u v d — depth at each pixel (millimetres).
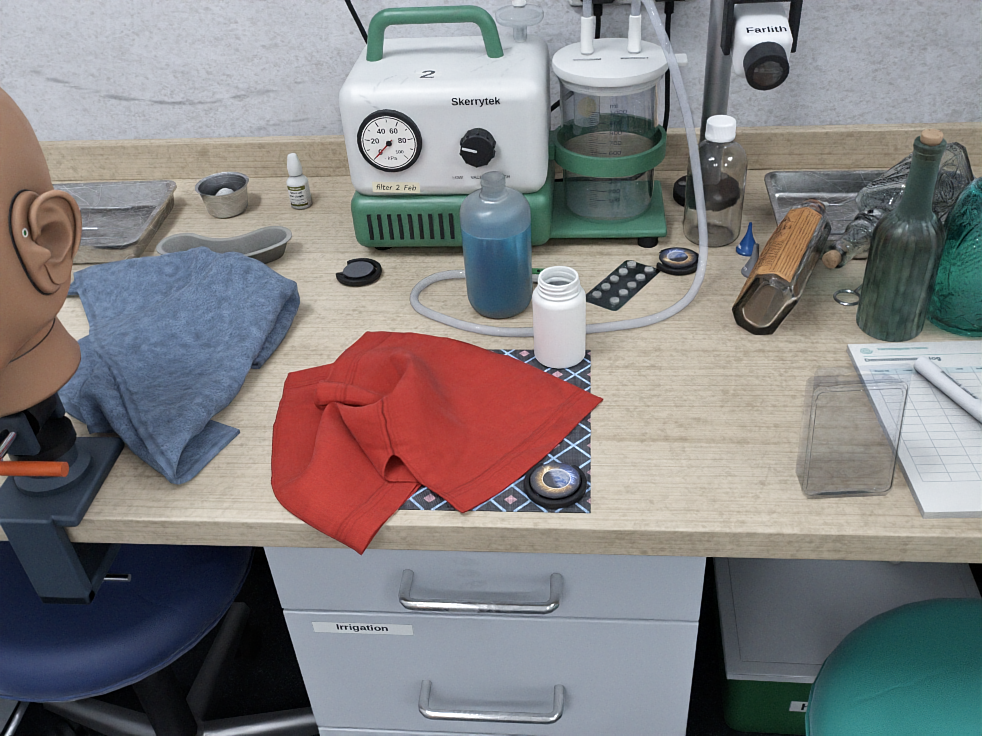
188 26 1145
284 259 1053
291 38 1144
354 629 870
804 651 1302
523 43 1000
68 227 633
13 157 601
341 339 923
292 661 1531
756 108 1151
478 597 829
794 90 1134
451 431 780
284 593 847
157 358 890
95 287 998
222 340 892
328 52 1151
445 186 981
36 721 1469
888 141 1129
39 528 733
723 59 1005
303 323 949
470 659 884
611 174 979
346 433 779
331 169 1210
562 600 822
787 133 1133
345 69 1162
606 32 1110
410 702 935
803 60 1111
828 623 1336
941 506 695
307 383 865
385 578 823
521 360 877
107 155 1223
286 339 928
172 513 744
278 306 914
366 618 859
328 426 777
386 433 750
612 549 719
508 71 936
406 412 754
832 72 1117
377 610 851
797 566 1420
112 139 1245
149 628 962
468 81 925
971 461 731
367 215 1003
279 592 847
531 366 864
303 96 1188
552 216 1052
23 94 1217
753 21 850
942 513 692
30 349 666
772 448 765
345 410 774
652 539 709
